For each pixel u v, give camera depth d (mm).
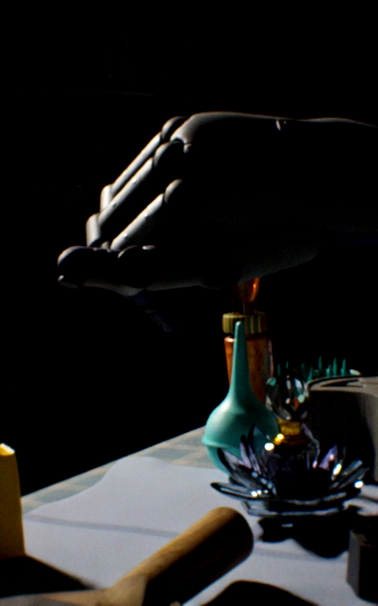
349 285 1929
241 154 535
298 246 537
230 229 532
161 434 3122
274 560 669
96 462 3118
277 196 529
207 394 3873
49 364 2949
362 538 607
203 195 524
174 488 833
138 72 4005
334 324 1968
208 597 616
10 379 2827
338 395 836
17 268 2931
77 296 3041
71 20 3762
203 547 596
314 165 537
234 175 527
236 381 844
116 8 3964
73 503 807
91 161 3845
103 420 3217
